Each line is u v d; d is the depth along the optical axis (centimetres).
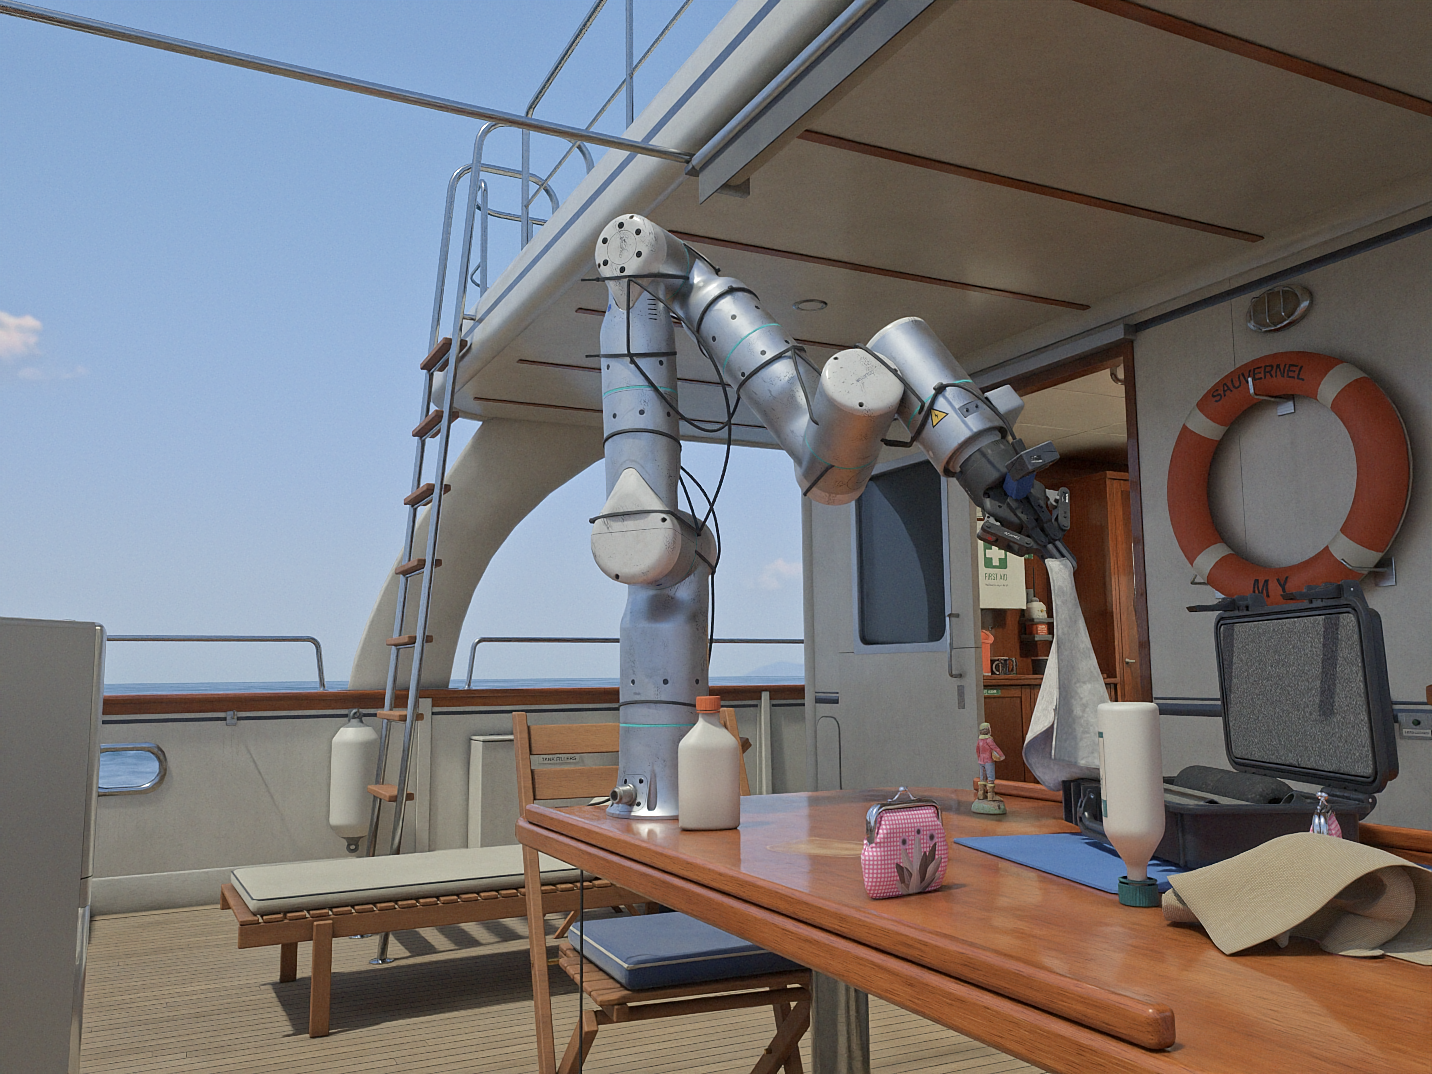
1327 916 79.7
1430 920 77.3
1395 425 272.2
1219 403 312.7
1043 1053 62.0
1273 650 120.4
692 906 101.5
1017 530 131.6
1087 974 70.6
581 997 164.4
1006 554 553.5
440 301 452.4
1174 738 334.1
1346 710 107.8
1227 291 324.3
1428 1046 57.2
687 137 249.7
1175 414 338.8
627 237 152.4
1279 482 306.9
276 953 391.3
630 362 152.1
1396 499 270.5
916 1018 309.0
